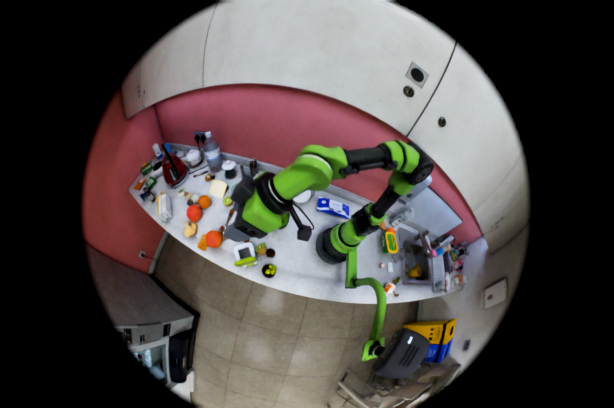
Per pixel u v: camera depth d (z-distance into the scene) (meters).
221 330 0.747
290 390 0.422
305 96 0.409
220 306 0.900
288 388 0.443
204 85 0.154
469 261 0.700
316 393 0.408
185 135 0.621
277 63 0.133
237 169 0.758
